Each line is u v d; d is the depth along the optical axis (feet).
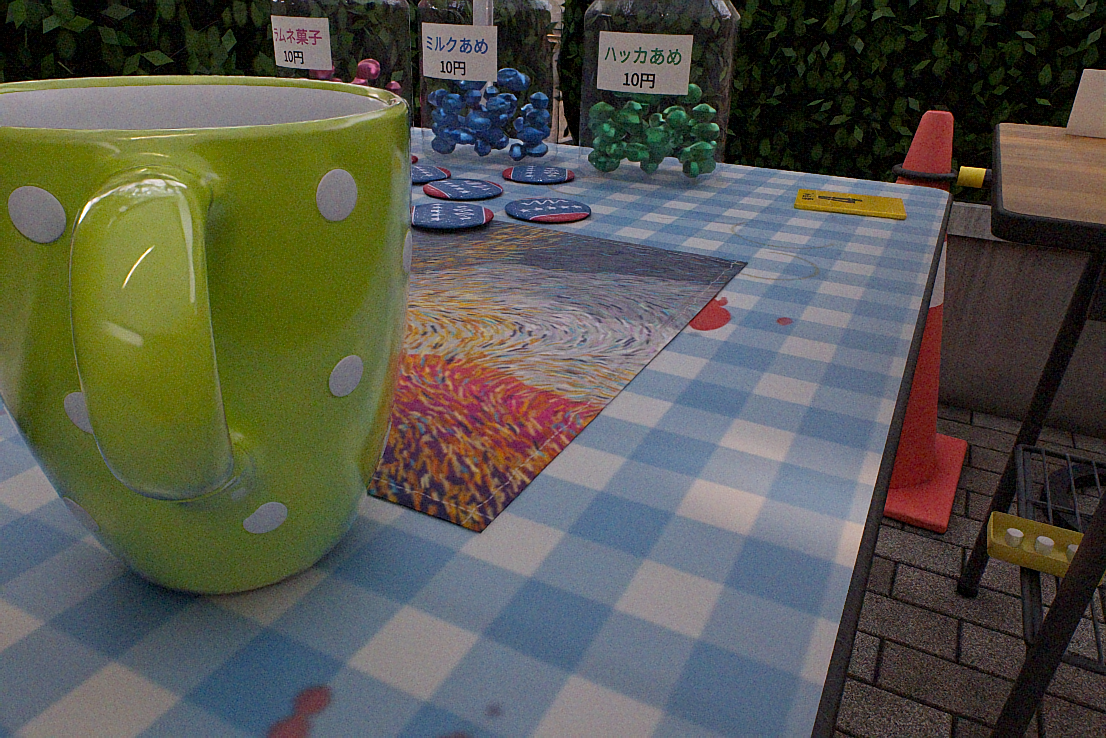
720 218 1.752
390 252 0.540
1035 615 2.669
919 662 3.671
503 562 0.662
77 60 3.259
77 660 0.552
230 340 0.467
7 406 0.511
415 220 1.565
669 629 0.597
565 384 0.966
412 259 1.402
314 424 0.532
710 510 0.739
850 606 0.630
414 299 1.218
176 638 0.573
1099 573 2.256
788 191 2.032
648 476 0.789
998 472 5.222
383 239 0.527
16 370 0.474
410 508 0.727
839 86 5.825
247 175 0.434
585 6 6.469
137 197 0.342
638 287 1.299
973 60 5.354
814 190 1.990
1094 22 4.992
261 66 3.966
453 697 0.533
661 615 0.611
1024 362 5.726
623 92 2.095
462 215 1.600
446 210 1.630
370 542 0.680
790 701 0.539
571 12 6.590
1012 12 5.185
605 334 1.115
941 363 5.991
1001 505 3.851
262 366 0.485
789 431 0.882
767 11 5.863
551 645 0.579
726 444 0.851
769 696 0.542
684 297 1.262
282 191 0.449
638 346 1.078
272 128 0.436
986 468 5.259
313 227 0.471
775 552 0.686
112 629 0.579
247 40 3.983
